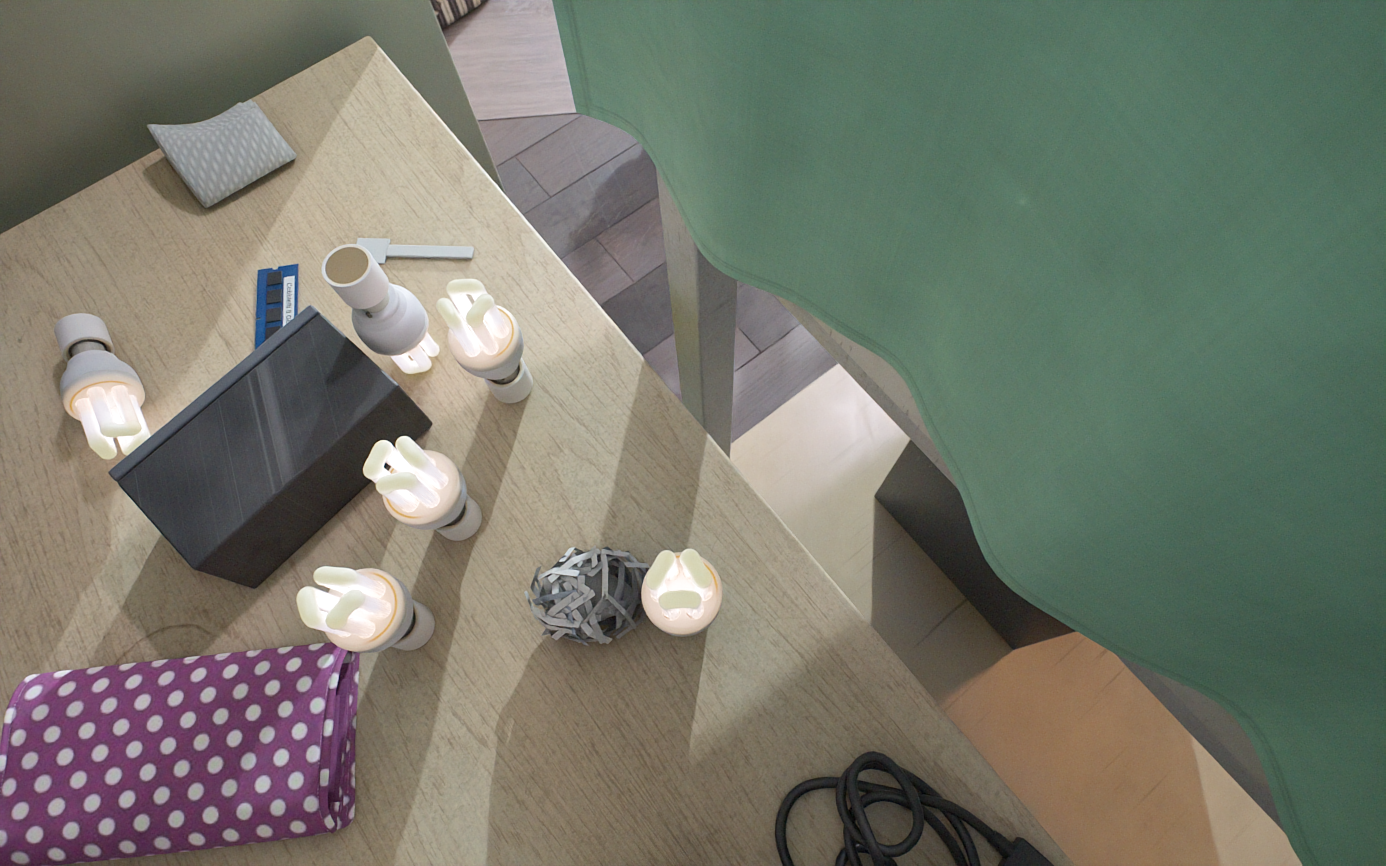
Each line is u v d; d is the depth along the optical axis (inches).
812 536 40.21
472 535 19.97
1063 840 35.00
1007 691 37.33
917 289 11.95
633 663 18.77
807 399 43.00
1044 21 7.32
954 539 35.66
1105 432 8.75
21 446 21.05
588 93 15.85
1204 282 6.77
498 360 18.56
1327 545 7.28
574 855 17.30
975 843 17.26
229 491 17.83
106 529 20.16
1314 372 6.07
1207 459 7.52
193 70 24.81
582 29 14.34
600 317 22.23
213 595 19.50
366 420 18.61
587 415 21.13
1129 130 6.92
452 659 18.86
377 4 27.02
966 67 8.32
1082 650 37.96
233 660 18.39
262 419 18.47
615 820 17.54
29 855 16.83
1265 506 7.42
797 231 12.79
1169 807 35.42
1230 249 6.41
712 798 17.67
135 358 21.97
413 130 24.79
